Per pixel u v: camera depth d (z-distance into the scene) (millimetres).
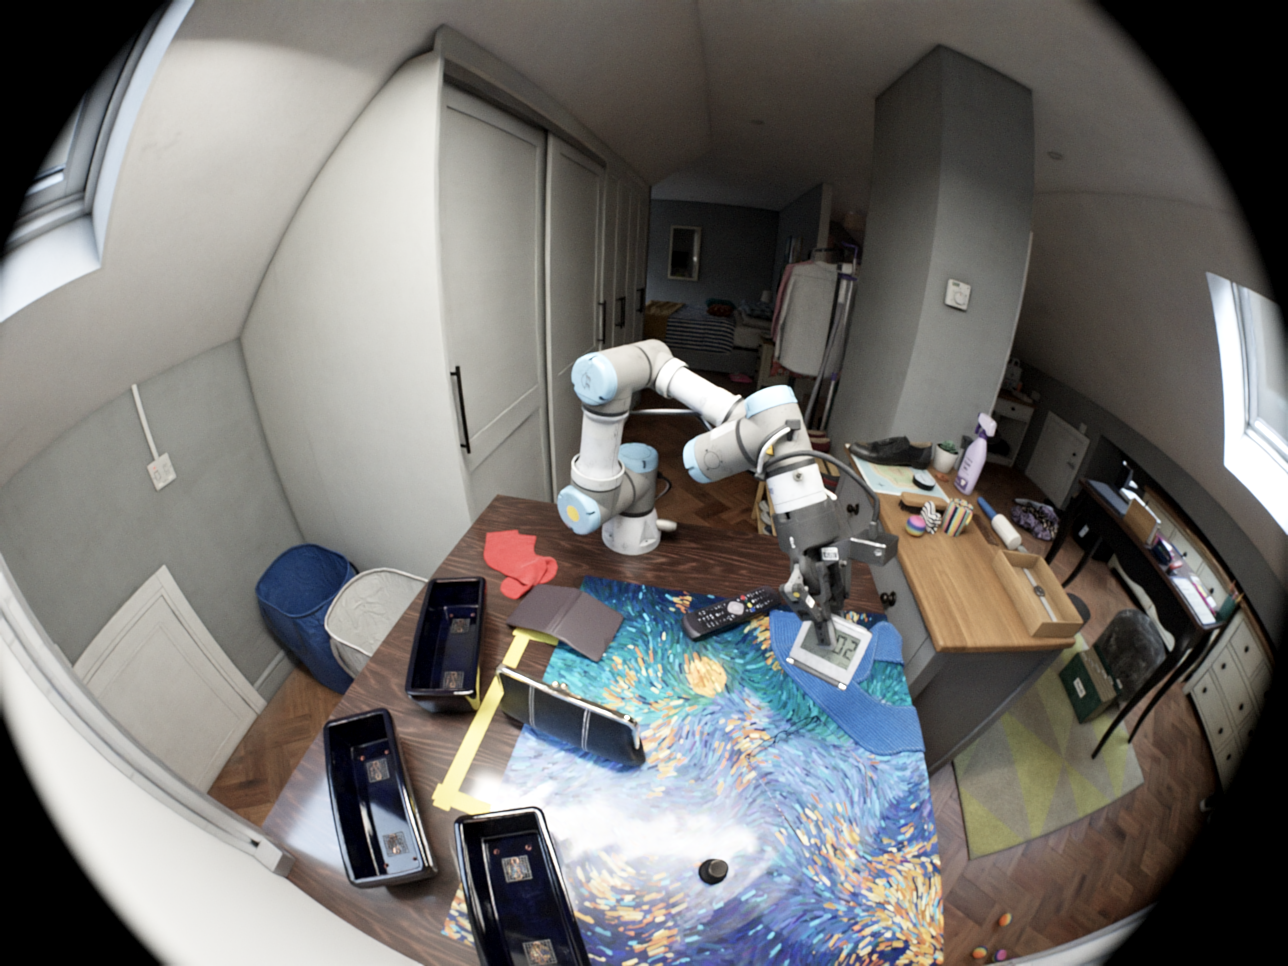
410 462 1051
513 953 249
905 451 1148
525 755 489
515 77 787
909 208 1087
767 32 865
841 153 2147
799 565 432
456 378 1028
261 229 661
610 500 719
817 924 278
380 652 603
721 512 2470
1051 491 2774
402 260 766
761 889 332
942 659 628
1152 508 1459
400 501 1136
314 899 237
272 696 1154
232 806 712
